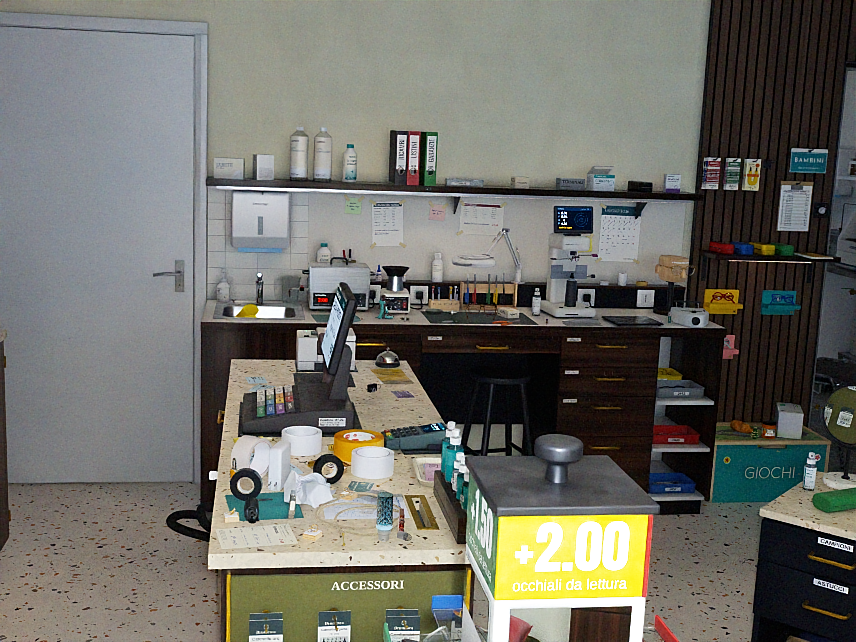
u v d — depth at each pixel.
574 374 4.747
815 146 5.295
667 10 5.098
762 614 2.980
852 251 7.049
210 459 4.582
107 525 4.609
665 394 4.897
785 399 5.518
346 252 5.077
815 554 2.867
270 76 4.893
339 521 2.225
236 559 2.041
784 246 5.171
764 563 2.959
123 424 5.087
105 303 4.974
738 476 5.193
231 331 4.476
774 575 2.945
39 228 4.871
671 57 5.142
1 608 3.801
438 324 4.617
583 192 4.974
